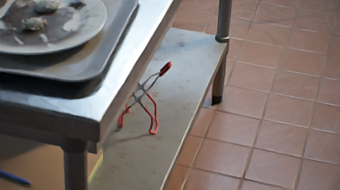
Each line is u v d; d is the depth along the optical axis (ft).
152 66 8.260
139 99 7.162
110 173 6.877
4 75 4.286
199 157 8.410
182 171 8.213
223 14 8.505
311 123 8.973
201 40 8.716
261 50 10.185
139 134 7.332
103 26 4.605
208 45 8.638
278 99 9.325
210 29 10.562
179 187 8.012
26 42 4.499
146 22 4.801
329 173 8.277
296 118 9.035
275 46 10.286
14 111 4.108
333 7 11.177
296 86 9.553
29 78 4.272
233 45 10.256
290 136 8.757
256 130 8.825
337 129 8.892
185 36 8.772
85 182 4.545
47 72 4.308
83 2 4.845
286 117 9.044
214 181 8.108
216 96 9.125
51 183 6.554
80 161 4.429
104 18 4.665
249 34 10.493
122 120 7.322
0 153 6.839
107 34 4.644
